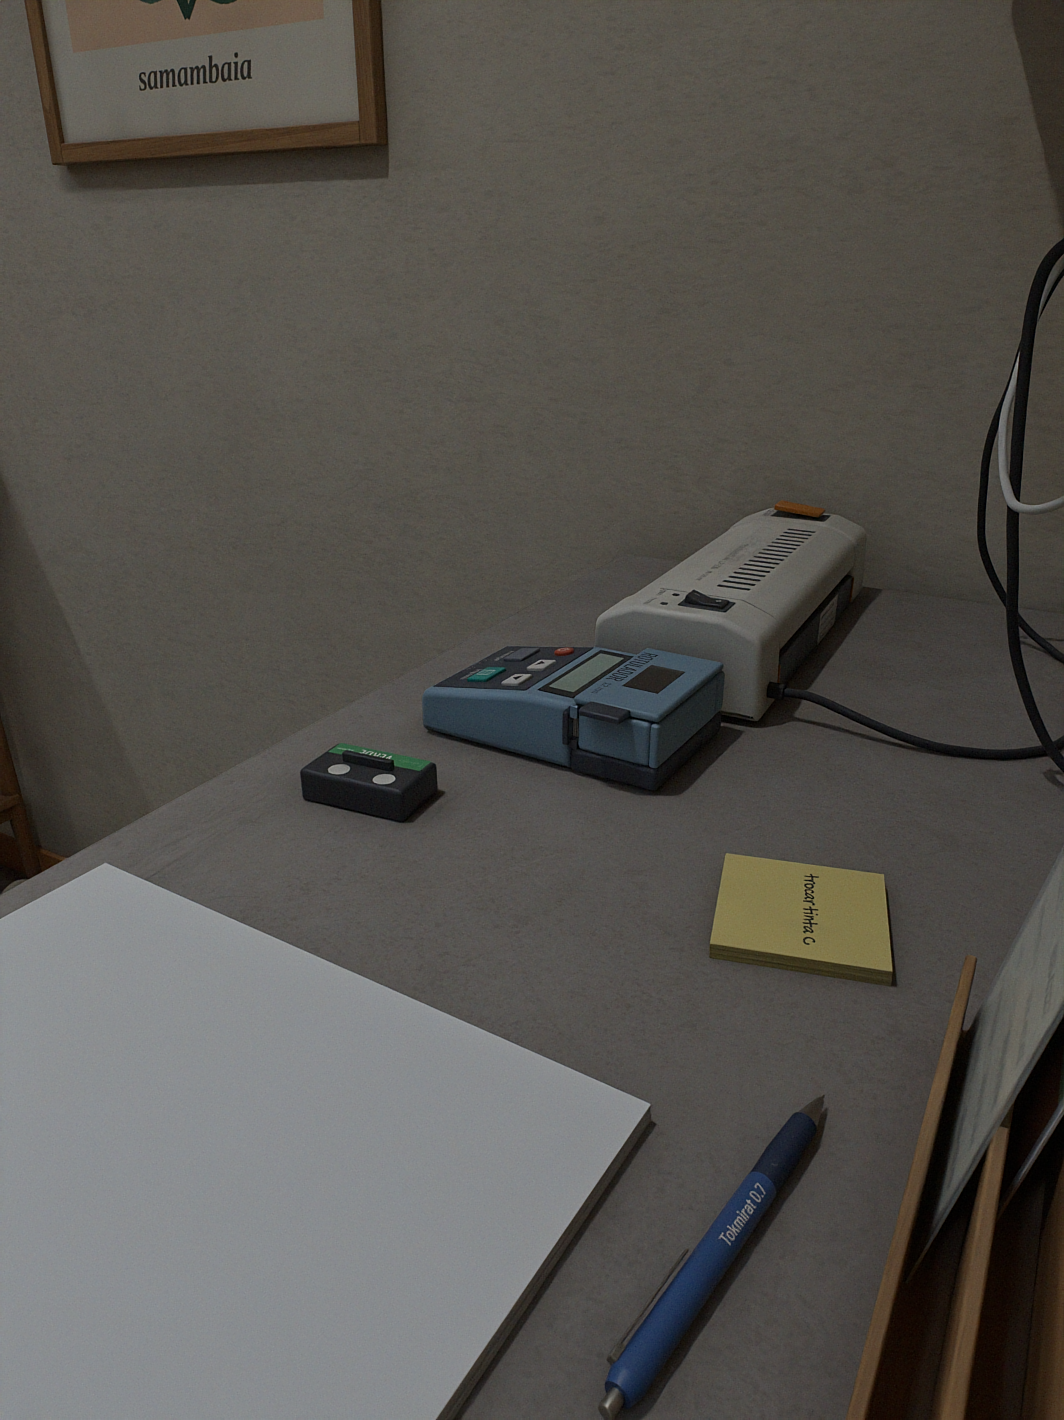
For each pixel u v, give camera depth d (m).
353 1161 0.329
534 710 0.595
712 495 1.011
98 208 1.264
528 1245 0.300
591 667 0.634
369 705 0.691
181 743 1.562
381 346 1.136
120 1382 0.263
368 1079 0.362
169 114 1.148
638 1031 0.396
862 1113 0.358
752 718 0.654
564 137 0.957
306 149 1.084
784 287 0.910
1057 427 0.846
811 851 0.519
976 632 0.831
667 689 0.588
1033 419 0.852
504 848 0.521
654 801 0.567
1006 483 0.509
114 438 1.396
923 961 0.437
